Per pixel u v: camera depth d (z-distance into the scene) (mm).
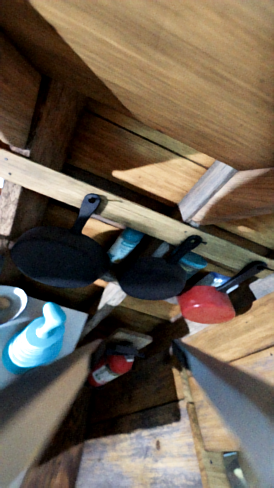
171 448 434
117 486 502
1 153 288
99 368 610
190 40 97
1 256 443
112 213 335
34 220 482
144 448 498
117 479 515
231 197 259
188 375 513
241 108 135
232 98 128
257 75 101
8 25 159
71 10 112
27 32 157
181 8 83
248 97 120
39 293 758
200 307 389
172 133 250
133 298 729
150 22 97
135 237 429
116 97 211
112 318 826
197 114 171
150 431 514
